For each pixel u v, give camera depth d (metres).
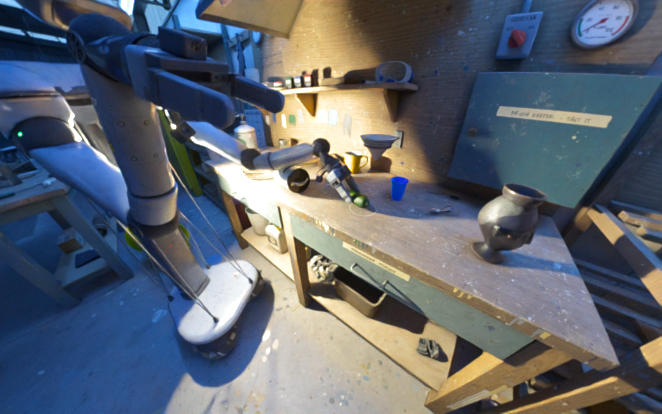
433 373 0.752
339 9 0.775
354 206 0.693
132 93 0.212
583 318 0.297
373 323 0.968
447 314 0.456
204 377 0.876
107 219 1.830
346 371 0.917
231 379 0.876
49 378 0.789
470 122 0.563
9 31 5.485
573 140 0.419
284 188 0.840
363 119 0.956
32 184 1.034
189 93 0.138
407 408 0.771
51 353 0.891
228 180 1.132
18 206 0.827
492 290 0.369
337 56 0.888
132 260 1.591
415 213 0.645
